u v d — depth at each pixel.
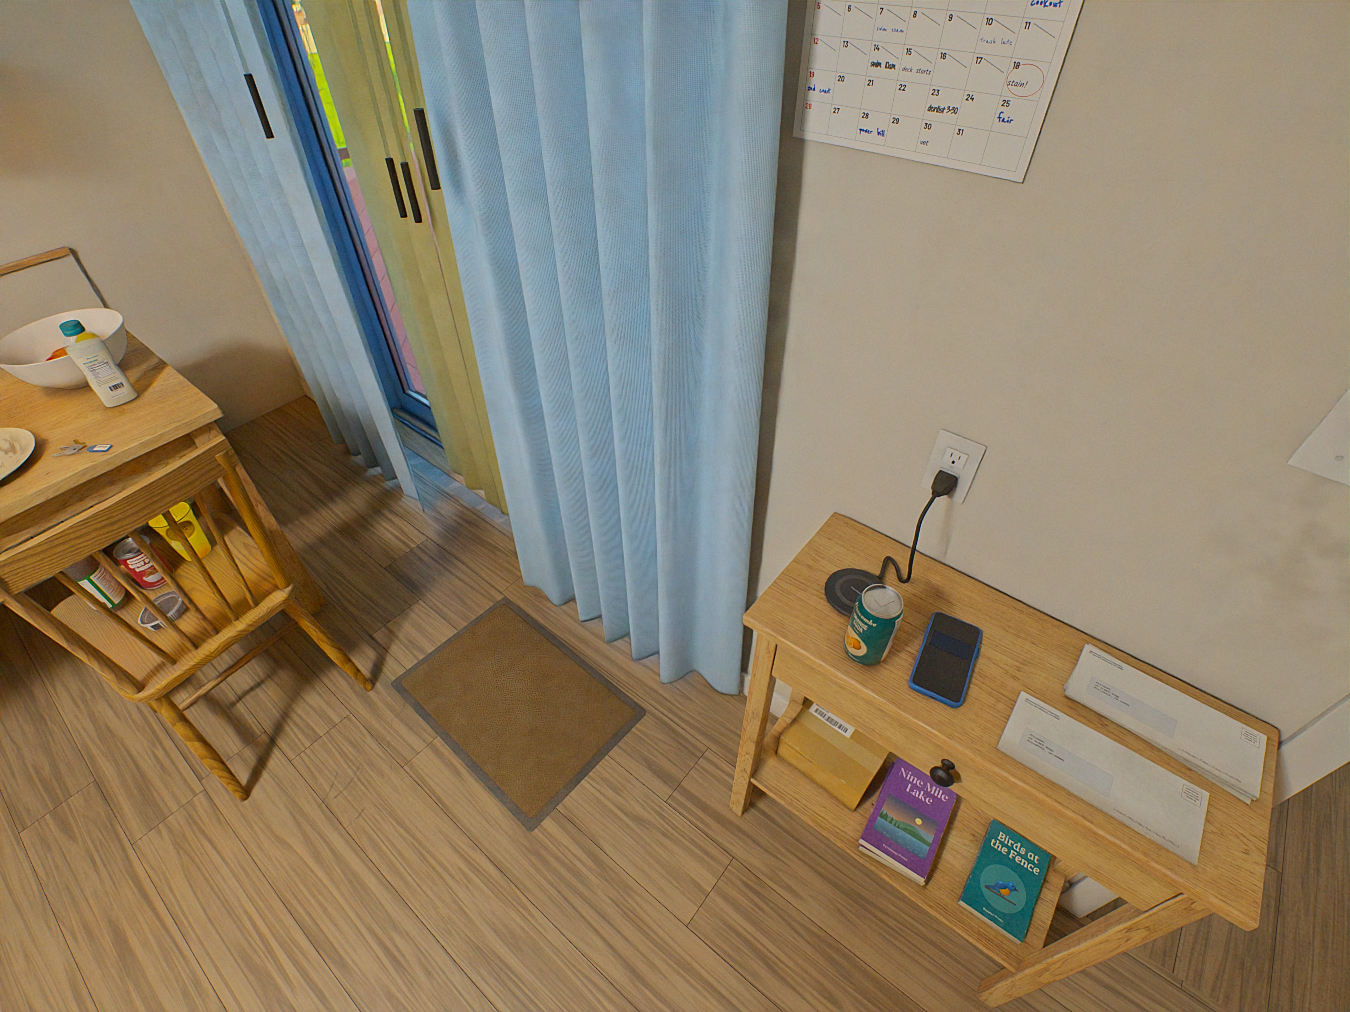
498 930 1.336
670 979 1.275
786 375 1.059
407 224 1.574
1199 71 0.554
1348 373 0.602
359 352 1.888
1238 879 0.695
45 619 1.021
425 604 1.975
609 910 1.367
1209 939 1.312
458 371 1.849
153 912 1.344
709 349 1.073
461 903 1.373
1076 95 0.621
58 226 1.929
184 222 2.194
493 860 1.439
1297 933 1.314
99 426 1.390
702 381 1.122
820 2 0.714
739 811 1.493
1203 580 0.805
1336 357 0.601
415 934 1.328
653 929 1.341
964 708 0.856
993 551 0.990
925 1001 1.245
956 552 1.037
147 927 1.323
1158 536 0.812
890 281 0.855
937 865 1.236
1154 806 0.753
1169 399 0.718
